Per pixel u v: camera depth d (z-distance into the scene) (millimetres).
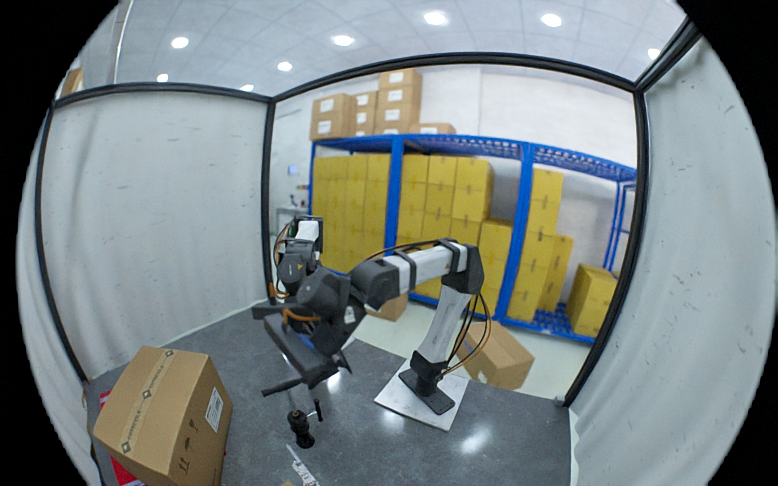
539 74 2221
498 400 620
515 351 1545
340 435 485
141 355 314
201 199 702
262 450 386
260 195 953
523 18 1208
